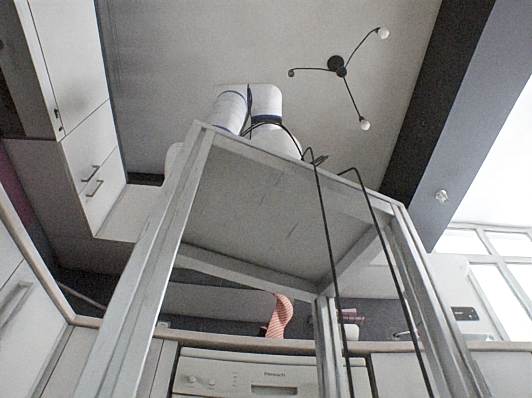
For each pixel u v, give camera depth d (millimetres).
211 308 1583
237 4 1829
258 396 820
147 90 2212
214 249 671
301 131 2375
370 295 1791
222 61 2066
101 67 1498
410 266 459
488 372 895
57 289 847
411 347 945
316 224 612
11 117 1188
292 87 2162
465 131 1717
